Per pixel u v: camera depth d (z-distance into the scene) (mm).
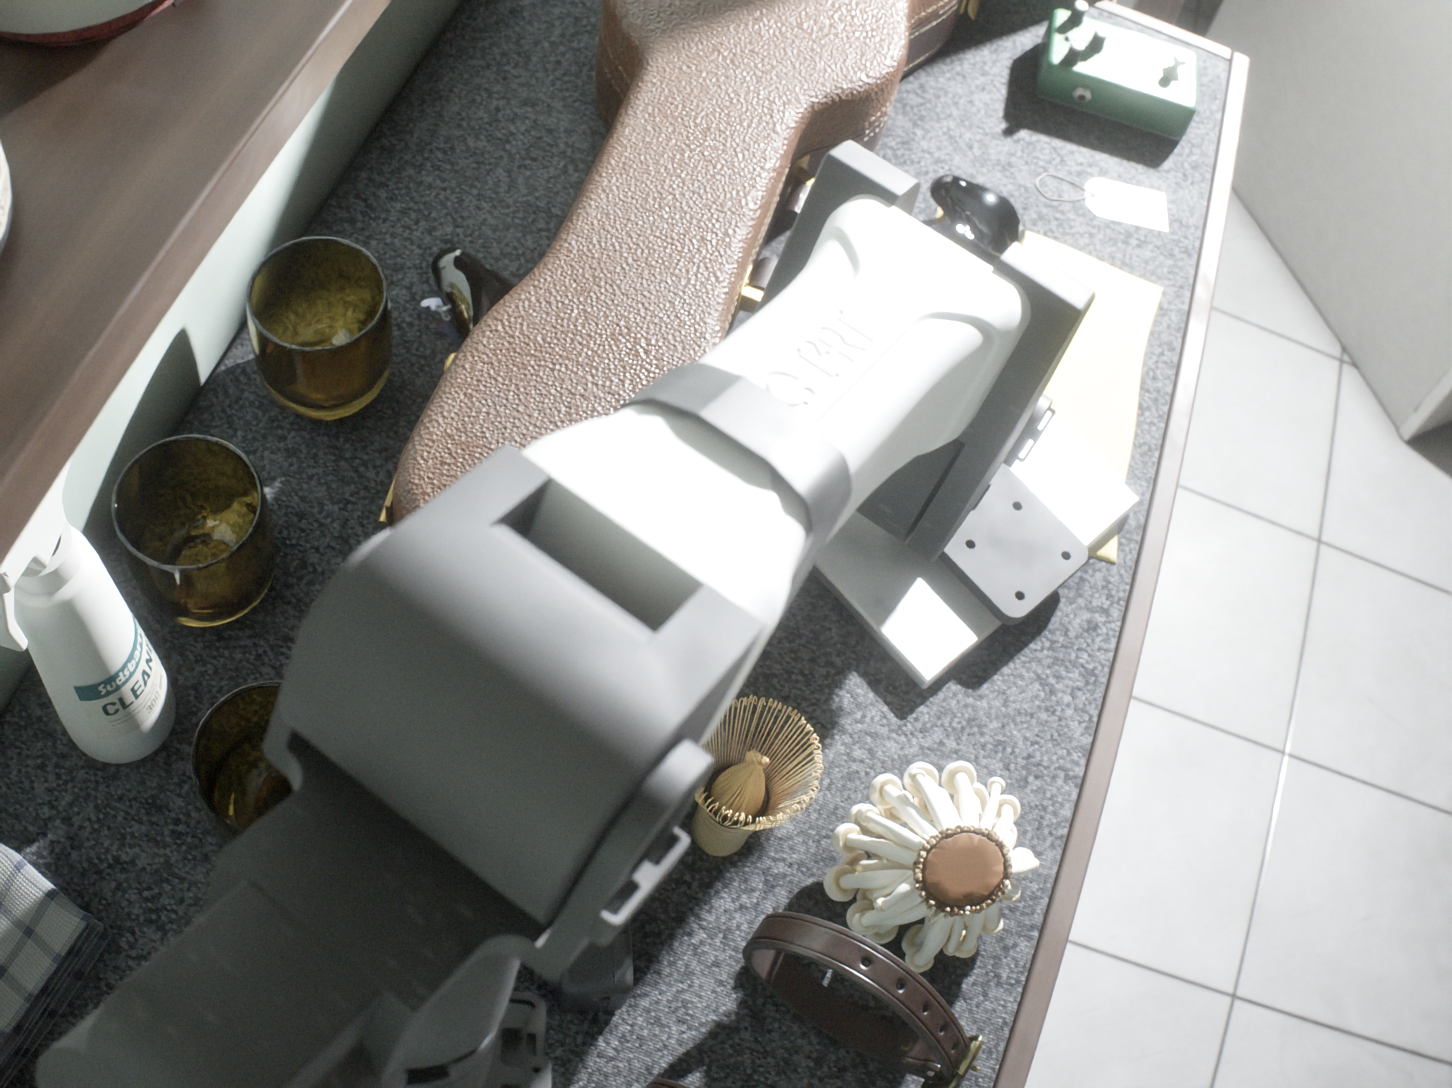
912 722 805
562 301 807
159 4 420
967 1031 714
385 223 957
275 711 314
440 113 1012
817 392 371
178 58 413
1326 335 2017
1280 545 1823
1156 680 1709
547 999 709
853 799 779
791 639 827
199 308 844
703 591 308
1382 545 1836
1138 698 1696
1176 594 1773
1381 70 1793
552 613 291
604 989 666
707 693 289
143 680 705
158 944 704
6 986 663
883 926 720
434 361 904
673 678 288
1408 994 1509
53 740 755
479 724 277
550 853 272
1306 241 2024
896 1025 714
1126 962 1522
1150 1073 1453
